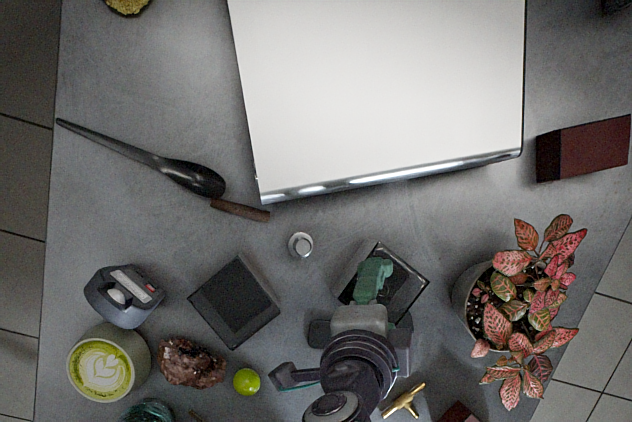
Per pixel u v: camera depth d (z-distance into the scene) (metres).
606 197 0.577
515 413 0.687
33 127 1.301
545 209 0.581
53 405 0.665
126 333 0.596
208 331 0.630
